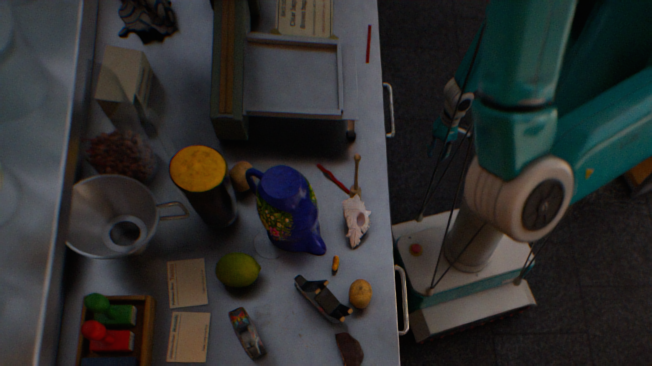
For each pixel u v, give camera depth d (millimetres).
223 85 769
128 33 842
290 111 762
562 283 1798
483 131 437
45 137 465
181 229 755
